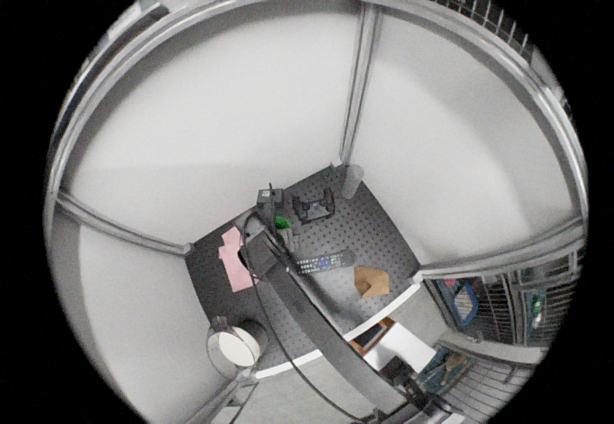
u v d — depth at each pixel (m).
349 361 0.146
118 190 0.205
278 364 0.437
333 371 0.969
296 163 0.583
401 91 0.293
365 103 0.423
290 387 0.895
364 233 0.617
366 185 0.687
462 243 0.331
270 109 0.340
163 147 0.241
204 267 0.568
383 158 0.498
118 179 0.191
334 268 0.553
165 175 0.295
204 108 0.243
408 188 0.459
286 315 0.513
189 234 0.539
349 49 0.275
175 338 0.278
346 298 0.545
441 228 0.393
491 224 0.227
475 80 0.130
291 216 0.644
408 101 0.295
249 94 0.278
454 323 0.915
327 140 0.562
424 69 0.206
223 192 0.485
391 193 0.553
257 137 0.392
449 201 0.331
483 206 0.238
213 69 0.189
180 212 0.423
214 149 0.341
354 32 0.232
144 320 0.212
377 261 0.578
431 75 0.203
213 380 0.270
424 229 0.469
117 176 0.185
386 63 0.271
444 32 0.110
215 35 0.134
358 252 0.592
